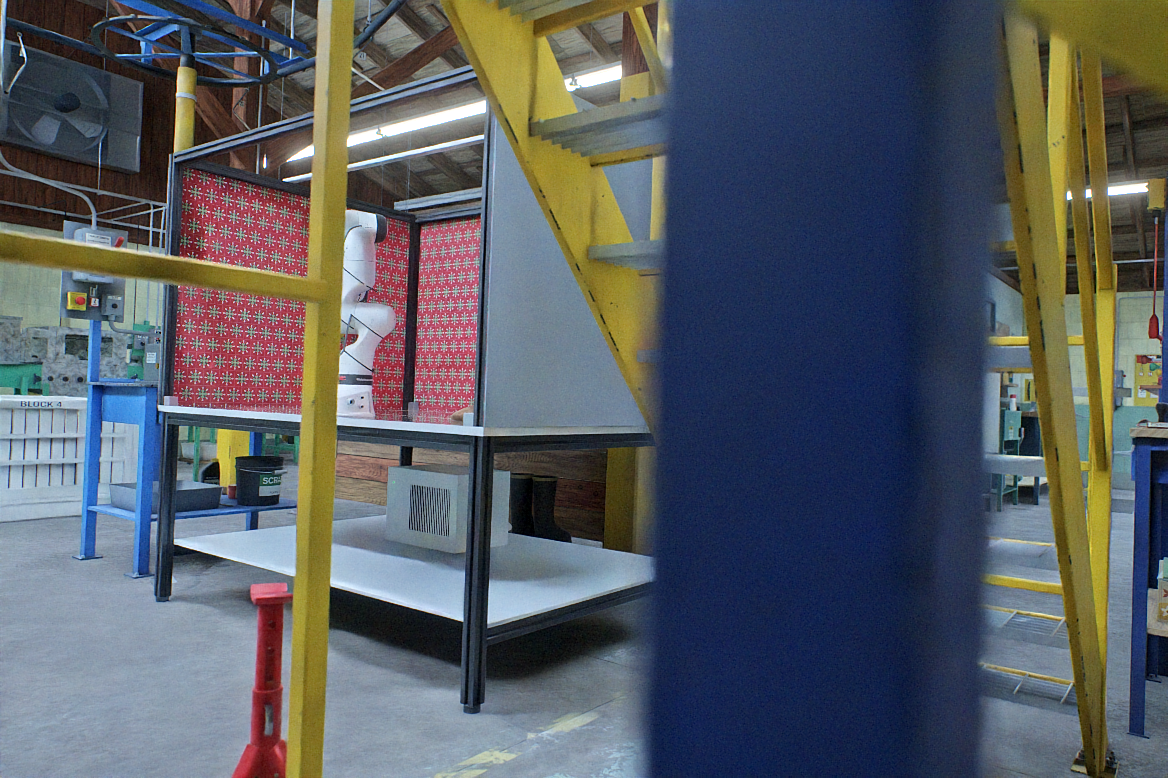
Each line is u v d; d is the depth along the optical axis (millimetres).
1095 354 1829
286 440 9976
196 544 3275
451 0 1360
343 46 1176
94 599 3294
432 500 3366
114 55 4230
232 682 2428
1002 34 137
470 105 7447
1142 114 7612
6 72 8212
